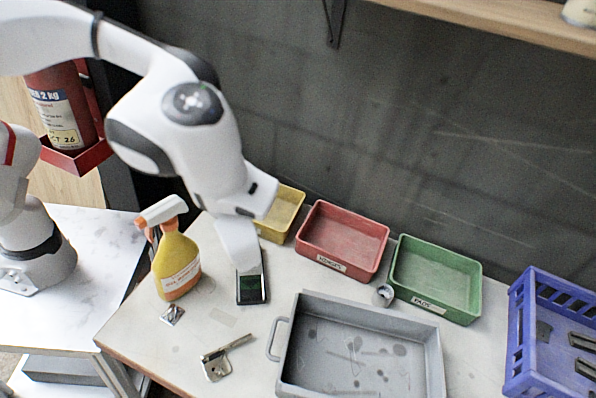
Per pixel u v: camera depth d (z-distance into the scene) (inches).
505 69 26.12
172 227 26.24
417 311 33.15
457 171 32.53
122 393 40.28
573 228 31.30
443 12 19.63
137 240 41.66
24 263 33.96
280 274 34.28
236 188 19.69
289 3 29.61
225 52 34.97
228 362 27.90
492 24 19.05
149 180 47.77
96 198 54.19
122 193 47.48
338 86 32.27
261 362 28.40
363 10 27.63
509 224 33.62
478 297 32.32
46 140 37.91
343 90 32.31
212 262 34.36
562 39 18.23
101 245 40.64
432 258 36.95
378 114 32.32
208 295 31.92
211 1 32.34
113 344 28.09
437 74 28.23
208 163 17.02
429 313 33.15
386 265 36.43
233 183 19.25
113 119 17.38
